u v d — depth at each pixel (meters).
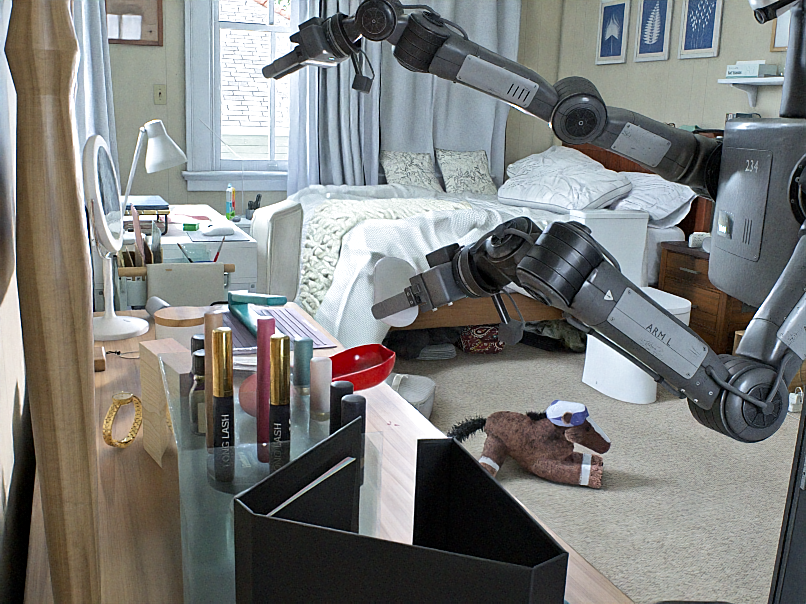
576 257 0.838
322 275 3.748
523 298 3.961
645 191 4.360
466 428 2.816
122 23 4.531
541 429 2.726
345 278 3.592
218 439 0.602
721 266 1.232
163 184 4.833
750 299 1.140
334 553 0.403
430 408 3.235
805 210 1.035
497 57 1.253
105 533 0.720
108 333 1.324
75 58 0.430
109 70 3.494
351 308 3.585
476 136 5.507
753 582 2.141
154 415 0.858
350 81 4.914
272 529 0.411
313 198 4.463
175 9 4.632
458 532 0.518
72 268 0.445
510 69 1.255
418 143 5.386
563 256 0.838
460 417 3.287
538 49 5.556
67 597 0.491
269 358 0.628
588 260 0.843
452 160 5.360
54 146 0.429
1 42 0.978
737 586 2.121
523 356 4.174
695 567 2.211
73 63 0.429
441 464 0.525
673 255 4.076
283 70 1.297
